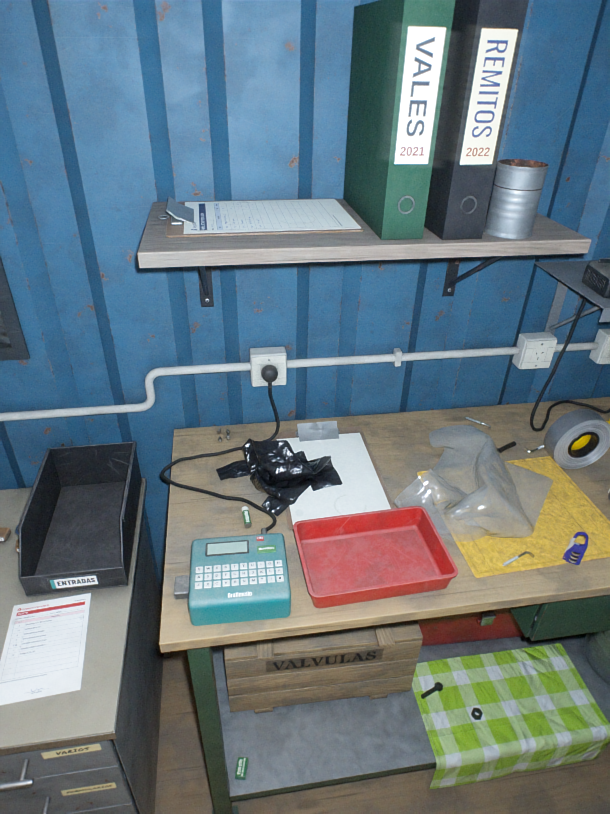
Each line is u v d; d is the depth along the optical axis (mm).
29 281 1124
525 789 1510
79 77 943
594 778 1536
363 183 960
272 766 1367
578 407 1489
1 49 934
